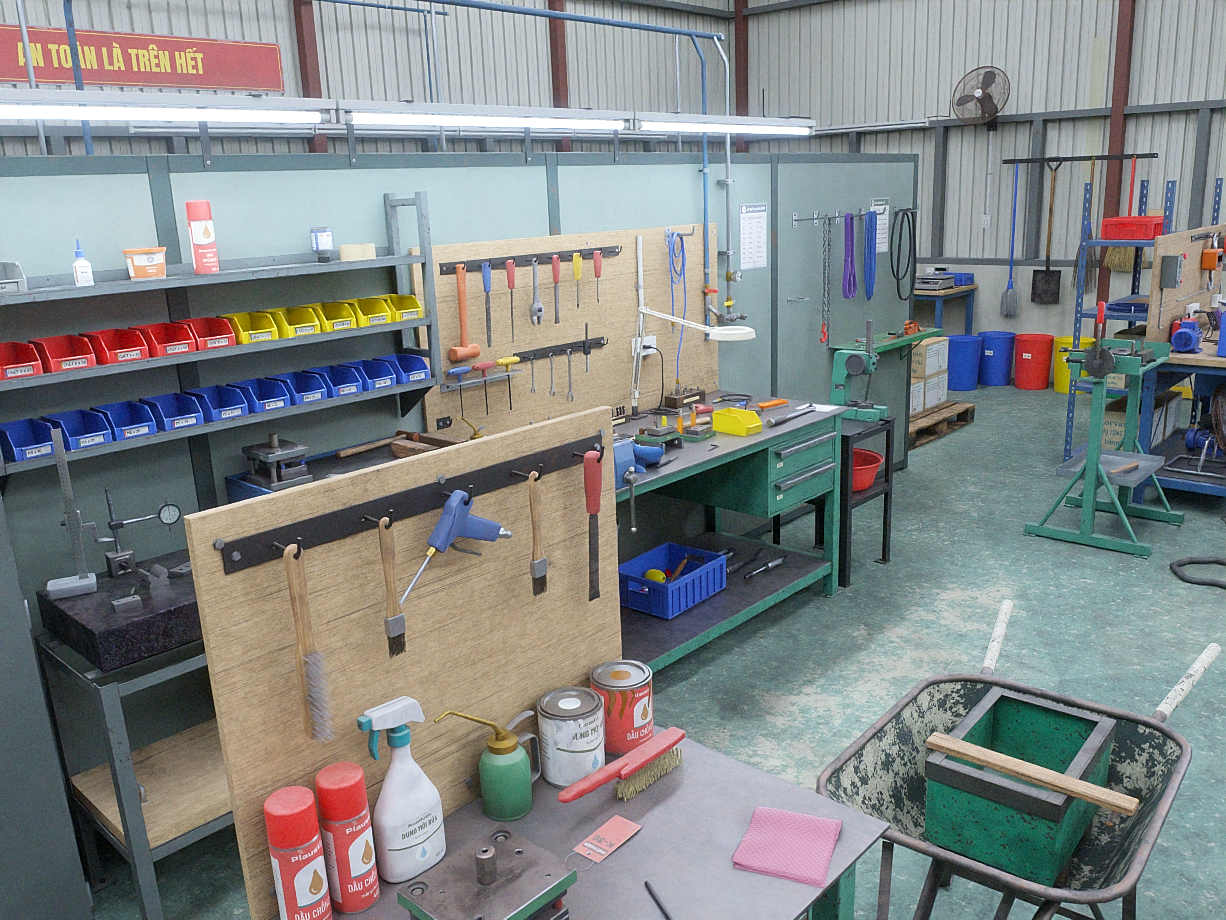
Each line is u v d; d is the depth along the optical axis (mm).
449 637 1502
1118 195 8236
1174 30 7744
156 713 2955
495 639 1574
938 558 4863
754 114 10504
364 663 1393
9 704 2220
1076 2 8175
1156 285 5220
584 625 1726
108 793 2567
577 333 3989
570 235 3879
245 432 3033
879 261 5757
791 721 3440
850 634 4085
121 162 2647
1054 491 5816
